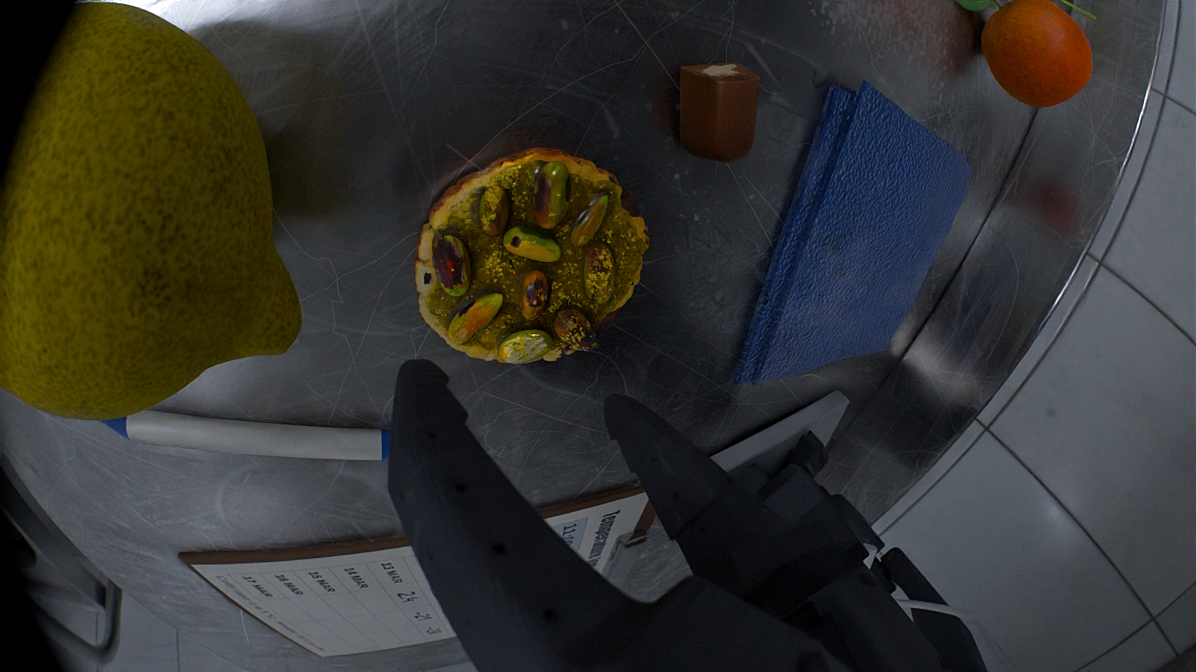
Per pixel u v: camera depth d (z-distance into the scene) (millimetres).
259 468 98
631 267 122
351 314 95
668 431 92
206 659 161
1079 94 185
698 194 134
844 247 178
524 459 176
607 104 98
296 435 96
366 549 151
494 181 85
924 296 306
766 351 202
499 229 88
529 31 75
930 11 118
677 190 129
